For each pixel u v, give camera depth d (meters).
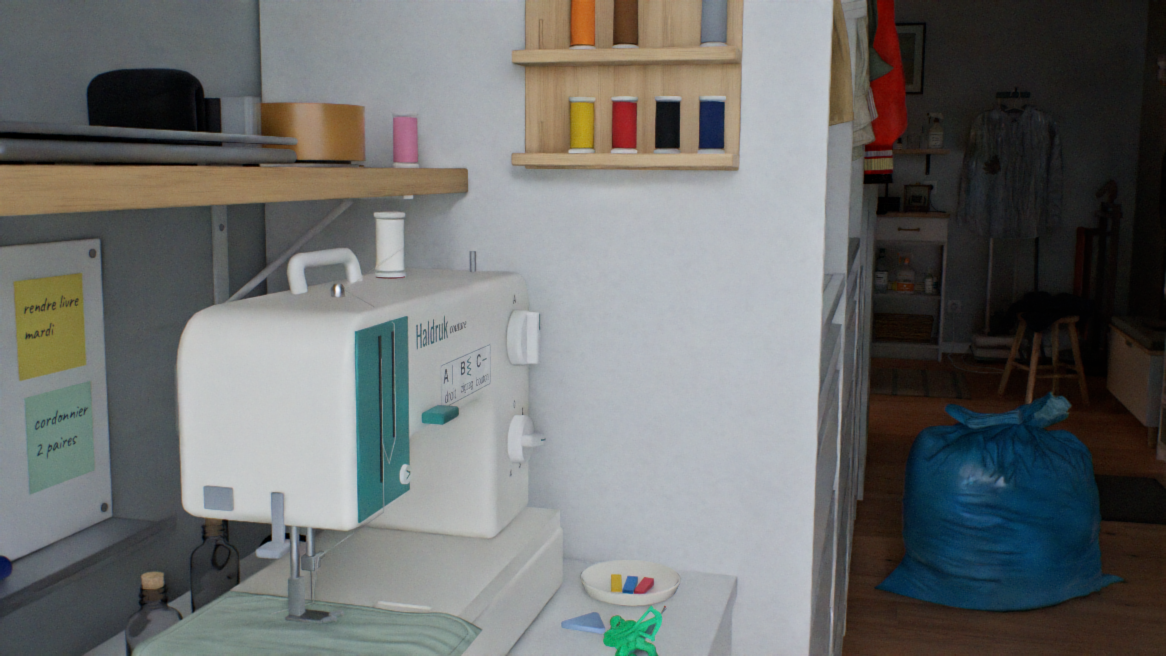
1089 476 3.061
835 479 1.832
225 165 0.951
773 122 1.073
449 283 0.909
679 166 1.050
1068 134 7.062
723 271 1.102
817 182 1.069
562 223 1.137
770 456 1.112
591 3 1.066
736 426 1.117
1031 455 3.003
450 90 1.150
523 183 1.142
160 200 0.665
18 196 0.556
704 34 1.040
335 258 0.878
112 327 0.993
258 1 1.199
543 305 1.153
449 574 0.893
